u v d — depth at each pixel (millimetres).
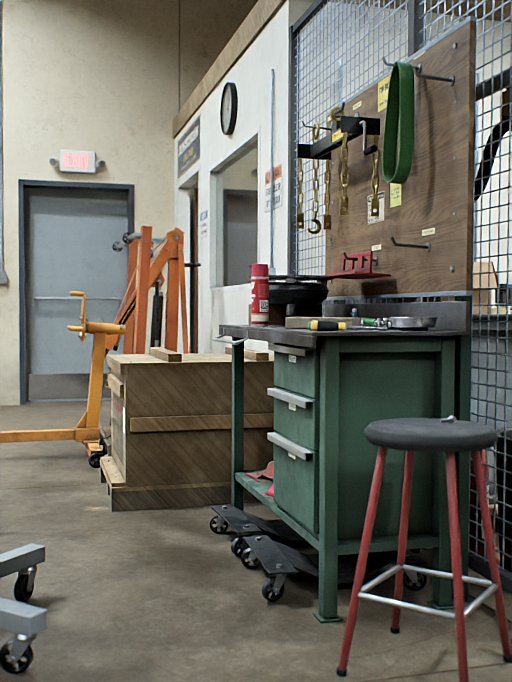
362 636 2203
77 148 7608
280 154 4452
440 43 2495
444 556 2406
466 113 2347
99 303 7854
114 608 2403
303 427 2443
